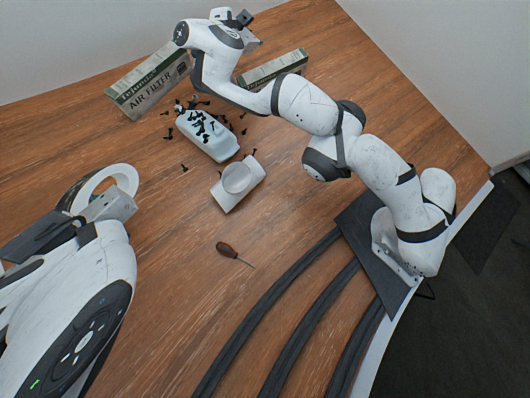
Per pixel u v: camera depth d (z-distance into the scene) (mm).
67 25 1050
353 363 875
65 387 512
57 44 1082
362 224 1047
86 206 745
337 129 741
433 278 1725
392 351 1558
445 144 1325
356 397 882
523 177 2070
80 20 1061
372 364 906
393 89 1459
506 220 1976
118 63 1289
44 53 1084
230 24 902
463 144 1339
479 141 1288
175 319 891
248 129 1224
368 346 915
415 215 716
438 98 1392
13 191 1027
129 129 1149
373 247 1001
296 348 868
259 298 922
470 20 1092
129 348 874
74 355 510
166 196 1035
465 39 1142
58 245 628
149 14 1211
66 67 1164
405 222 724
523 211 2037
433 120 1390
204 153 1140
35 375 495
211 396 851
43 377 497
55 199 1013
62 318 510
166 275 928
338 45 1573
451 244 1838
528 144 1097
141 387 854
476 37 1100
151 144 1129
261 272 953
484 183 1244
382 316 947
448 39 1208
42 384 502
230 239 989
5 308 572
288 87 721
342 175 731
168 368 862
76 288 531
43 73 1138
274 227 1029
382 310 930
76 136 1114
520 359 1672
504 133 1164
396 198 712
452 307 1682
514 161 1159
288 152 1193
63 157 1075
